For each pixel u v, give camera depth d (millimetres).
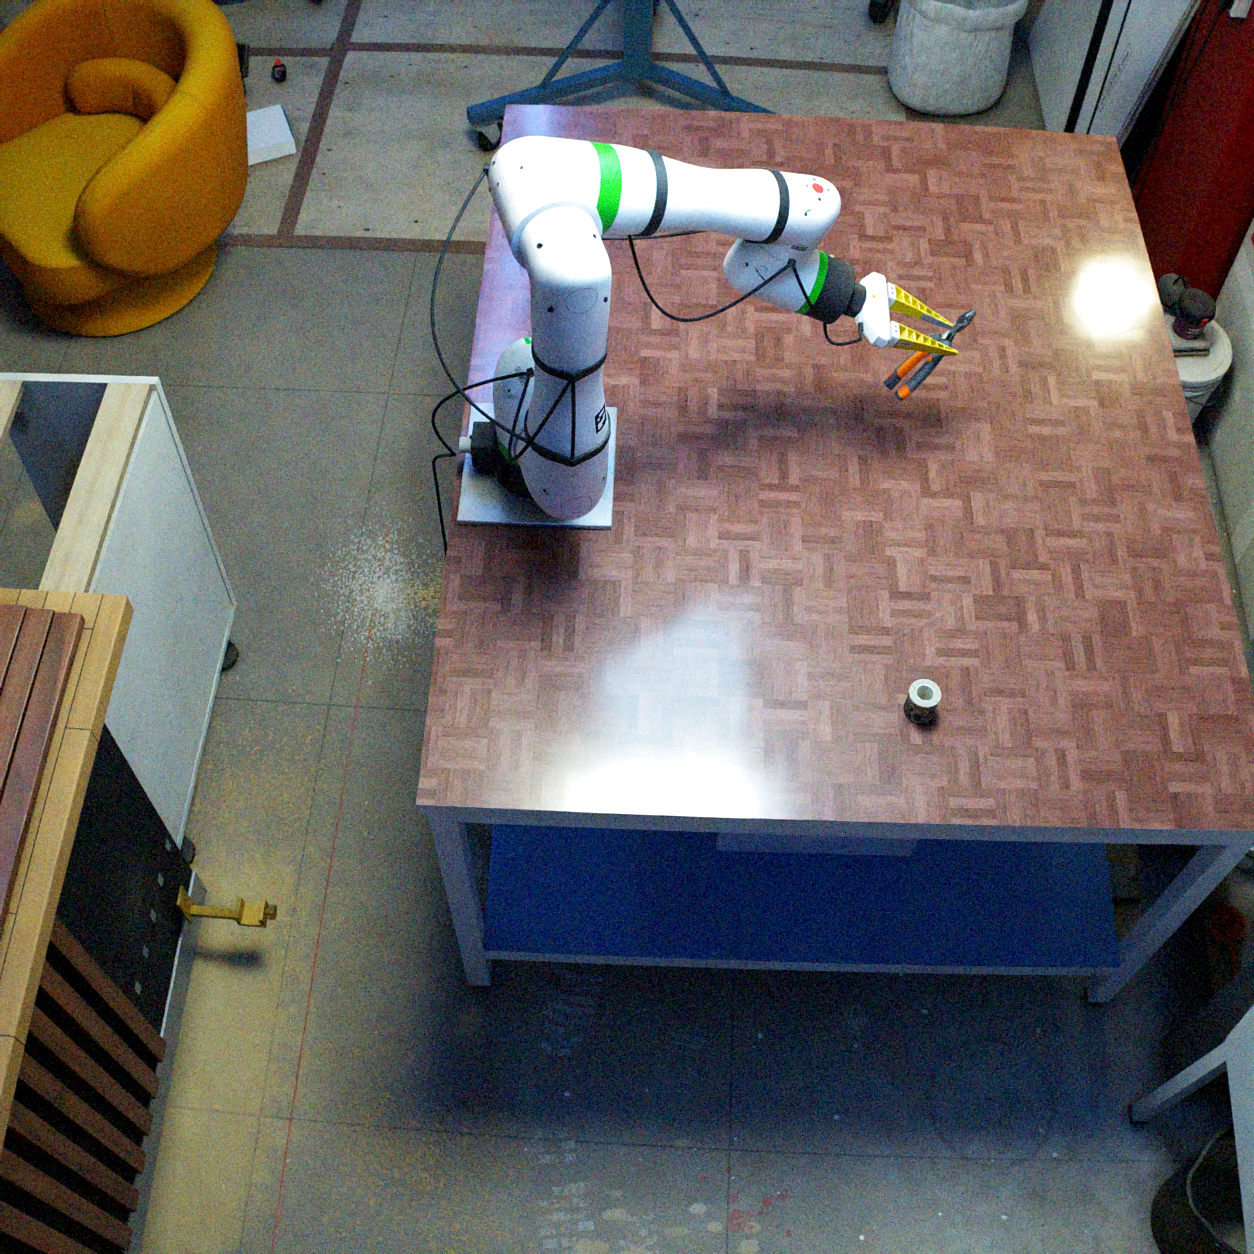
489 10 4550
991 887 2712
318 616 3289
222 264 3899
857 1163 2657
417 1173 2629
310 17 4527
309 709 3159
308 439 3567
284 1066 2734
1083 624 2294
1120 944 2640
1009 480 2448
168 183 3328
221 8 4559
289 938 2875
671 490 2421
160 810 2700
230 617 3104
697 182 1995
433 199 4046
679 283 2683
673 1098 2720
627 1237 2577
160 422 2584
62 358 3708
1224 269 3513
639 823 2154
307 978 2831
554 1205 2606
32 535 3398
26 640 1929
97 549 2336
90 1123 2243
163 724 2698
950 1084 2740
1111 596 2324
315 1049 2754
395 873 2957
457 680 2217
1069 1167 2652
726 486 2427
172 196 3365
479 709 2191
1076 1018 2812
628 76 4155
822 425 2504
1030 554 2365
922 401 2539
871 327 2247
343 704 3167
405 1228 2576
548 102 4291
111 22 3568
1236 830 2103
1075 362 2601
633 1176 2638
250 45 4444
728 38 4487
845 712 2200
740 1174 2643
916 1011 2819
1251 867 2690
